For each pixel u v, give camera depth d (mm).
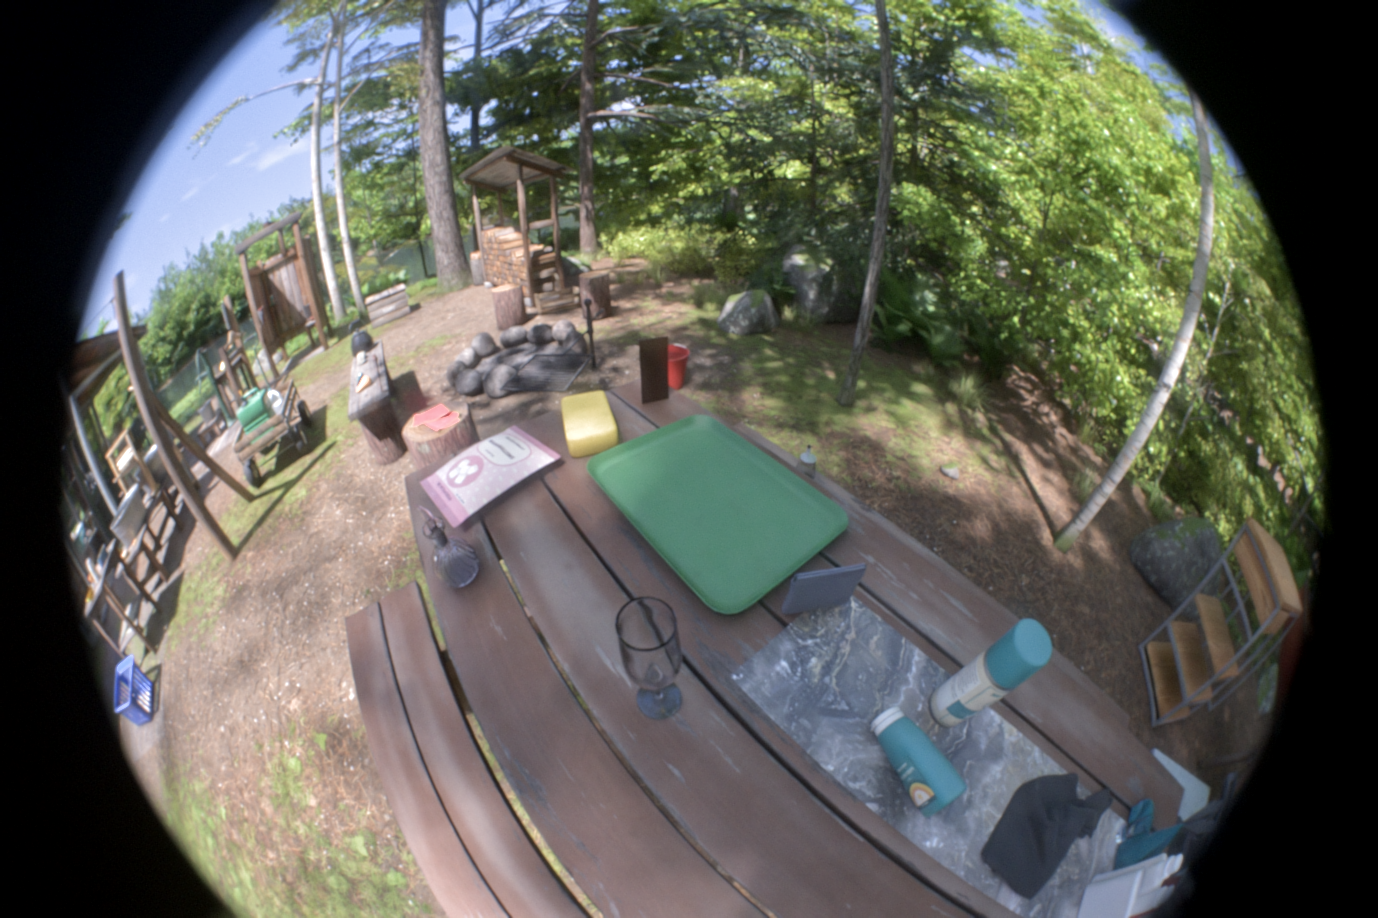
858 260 3376
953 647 492
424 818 459
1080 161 1252
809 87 3692
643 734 419
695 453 838
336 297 4857
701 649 513
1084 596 1284
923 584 586
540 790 349
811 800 350
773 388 2643
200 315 29032
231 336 2187
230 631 906
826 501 711
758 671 487
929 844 275
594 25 3317
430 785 521
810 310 3696
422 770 541
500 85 5059
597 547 644
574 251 7249
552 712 430
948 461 2090
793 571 585
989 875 208
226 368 2159
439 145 3852
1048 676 418
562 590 576
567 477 775
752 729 429
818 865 283
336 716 858
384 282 5717
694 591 557
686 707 448
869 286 1975
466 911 321
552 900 389
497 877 403
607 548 643
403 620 813
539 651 496
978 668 343
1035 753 328
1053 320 1812
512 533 658
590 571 606
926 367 2962
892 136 1359
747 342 3277
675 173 8961
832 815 331
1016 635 298
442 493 671
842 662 492
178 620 735
